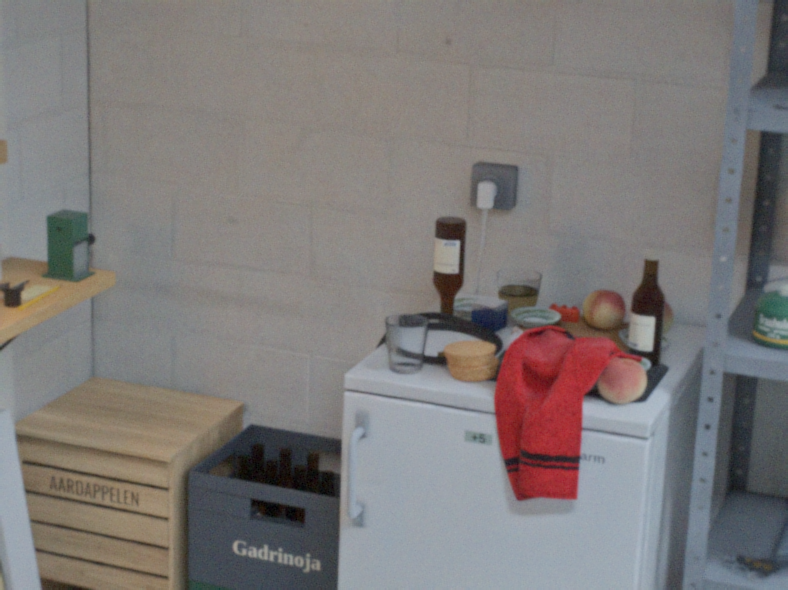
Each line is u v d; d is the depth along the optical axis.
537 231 3.514
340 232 3.672
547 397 2.955
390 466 3.093
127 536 3.638
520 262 3.543
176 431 3.651
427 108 3.528
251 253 3.761
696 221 3.388
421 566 3.124
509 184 3.459
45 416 3.709
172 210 3.806
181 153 3.758
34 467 3.679
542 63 3.416
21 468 3.692
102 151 3.830
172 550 3.606
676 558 3.337
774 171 3.299
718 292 2.945
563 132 3.438
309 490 3.811
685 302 3.439
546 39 3.401
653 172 3.394
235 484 3.526
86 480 3.638
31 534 3.728
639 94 3.365
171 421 3.705
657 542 3.114
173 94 3.730
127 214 3.848
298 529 3.500
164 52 3.709
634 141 3.393
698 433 3.024
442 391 3.023
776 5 3.217
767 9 3.233
